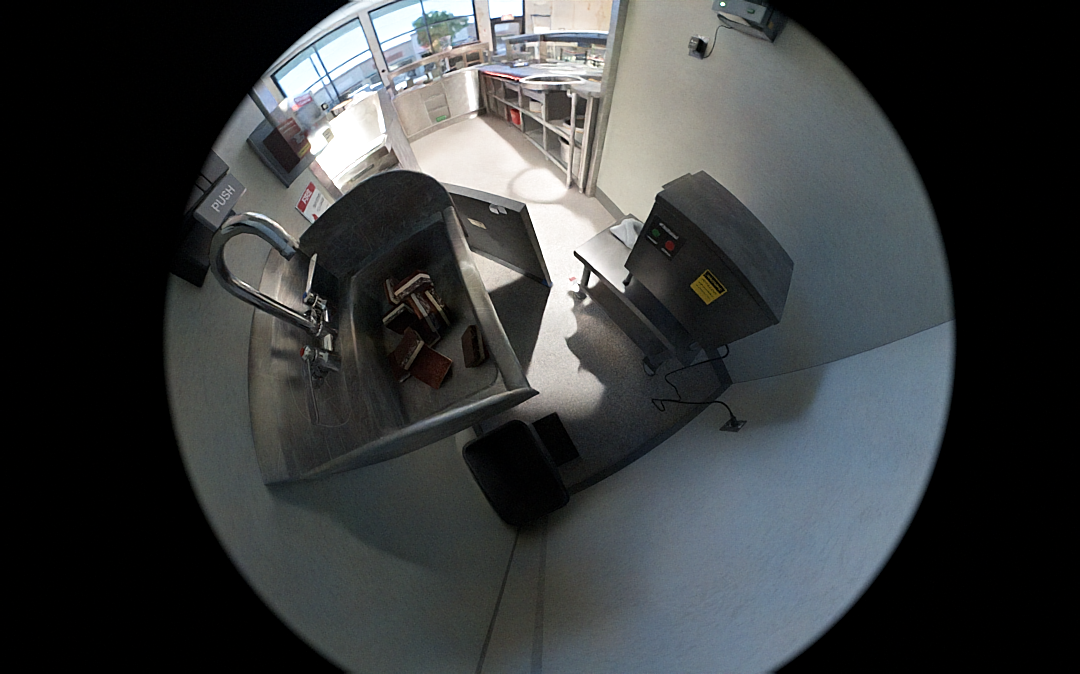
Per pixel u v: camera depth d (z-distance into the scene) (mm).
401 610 96
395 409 367
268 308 106
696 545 281
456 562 313
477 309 336
